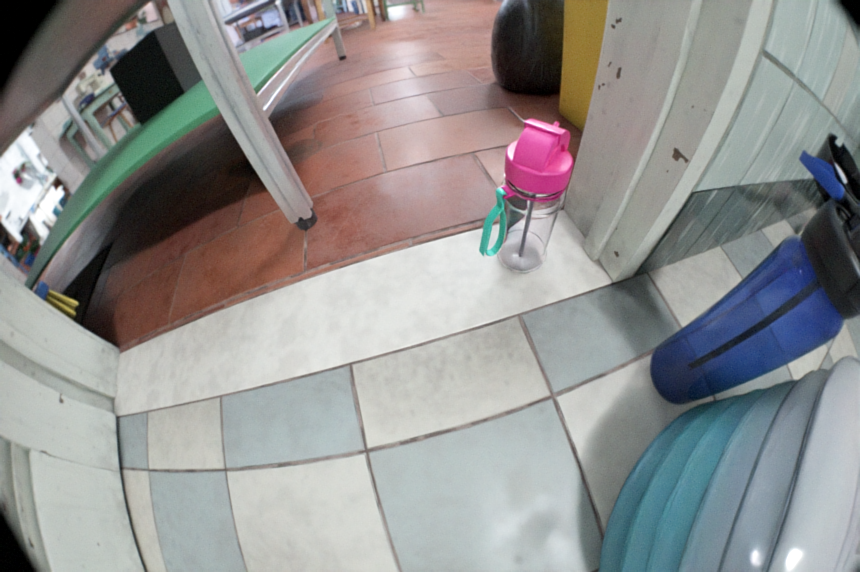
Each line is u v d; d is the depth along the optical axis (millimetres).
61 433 125
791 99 92
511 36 477
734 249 342
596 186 303
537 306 326
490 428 265
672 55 119
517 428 263
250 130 256
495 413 272
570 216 386
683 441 180
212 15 127
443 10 1941
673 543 114
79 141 856
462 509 228
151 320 369
